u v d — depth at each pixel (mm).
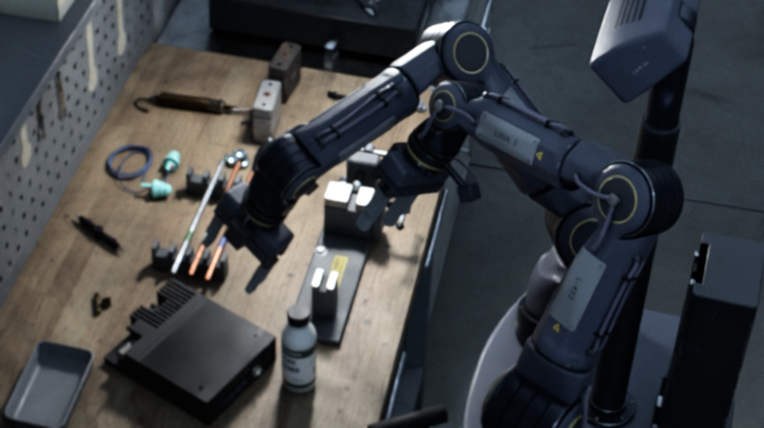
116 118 2702
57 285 2333
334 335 2351
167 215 2518
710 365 2071
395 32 3053
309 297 2409
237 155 2657
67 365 2196
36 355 2179
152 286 2375
